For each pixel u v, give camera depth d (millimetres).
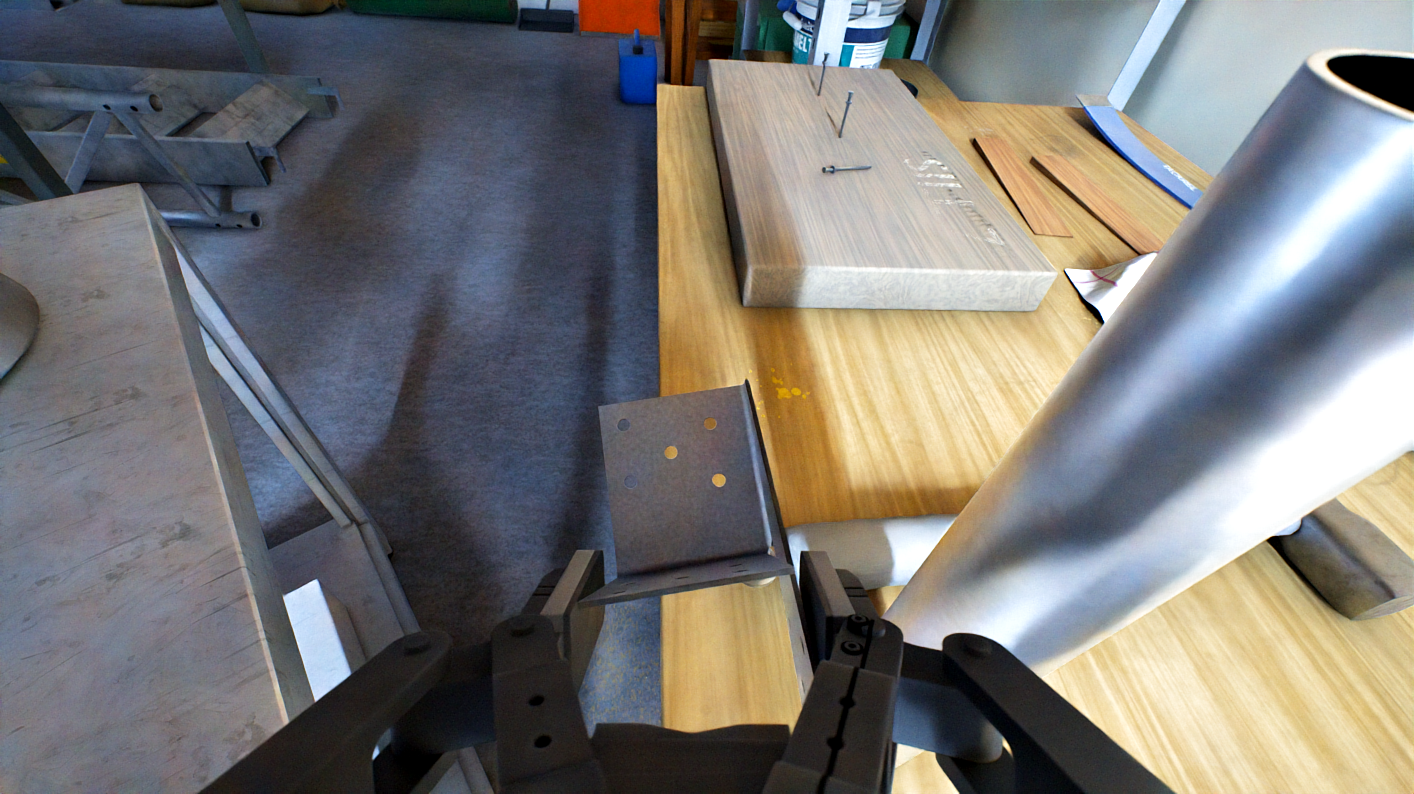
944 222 462
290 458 808
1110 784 78
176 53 2665
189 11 3074
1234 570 305
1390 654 279
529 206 1969
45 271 461
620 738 88
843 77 685
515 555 1097
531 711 84
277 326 1476
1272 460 78
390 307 1559
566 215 1947
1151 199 605
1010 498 118
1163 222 572
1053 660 133
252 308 1516
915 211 471
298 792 77
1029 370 403
